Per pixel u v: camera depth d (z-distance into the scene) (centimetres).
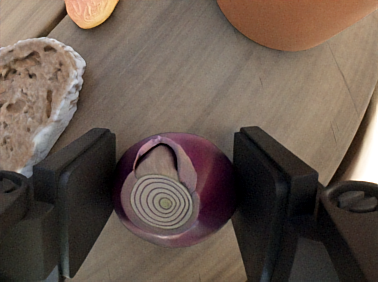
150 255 5.3
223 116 7.1
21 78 9.3
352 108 5.1
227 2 7.7
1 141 8.2
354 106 5.1
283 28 5.7
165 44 9.2
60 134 8.6
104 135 6.7
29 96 8.7
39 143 7.6
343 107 5.3
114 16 10.7
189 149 5.0
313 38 5.5
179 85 8.2
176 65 8.7
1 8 13.7
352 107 5.2
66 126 8.9
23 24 12.4
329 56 6.4
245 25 7.4
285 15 5.2
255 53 7.7
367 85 5.2
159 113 8.0
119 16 10.7
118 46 9.9
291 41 6.2
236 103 7.1
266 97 6.8
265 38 6.9
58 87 8.4
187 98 7.9
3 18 13.2
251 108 6.8
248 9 6.5
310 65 6.6
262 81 7.1
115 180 5.4
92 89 9.4
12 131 8.2
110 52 9.9
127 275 5.1
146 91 8.6
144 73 9.0
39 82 8.8
